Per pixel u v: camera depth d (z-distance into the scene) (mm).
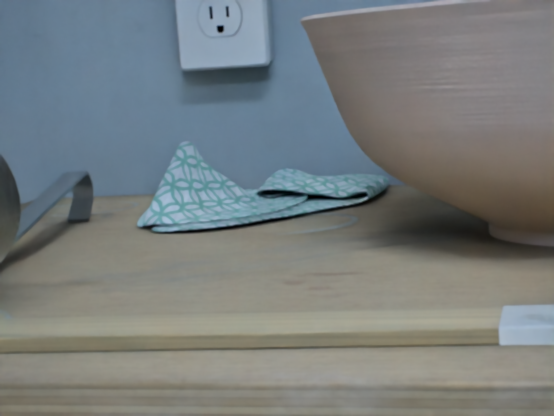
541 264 575
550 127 541
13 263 685
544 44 526
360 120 622
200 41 950
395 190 911
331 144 962
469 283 542
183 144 821
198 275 608
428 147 584
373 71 589
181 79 986
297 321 459
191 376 414
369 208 819
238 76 974
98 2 995
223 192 826
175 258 665
